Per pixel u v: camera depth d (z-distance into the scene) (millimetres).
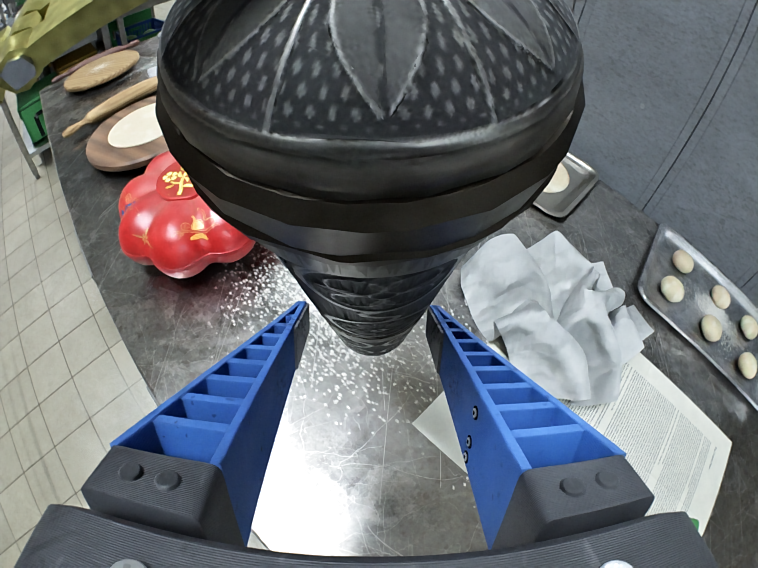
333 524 314
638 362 448
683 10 394
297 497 326
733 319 514
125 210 415
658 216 674
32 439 926
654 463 362
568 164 704
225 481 56
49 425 977
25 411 977
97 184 550
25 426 945
